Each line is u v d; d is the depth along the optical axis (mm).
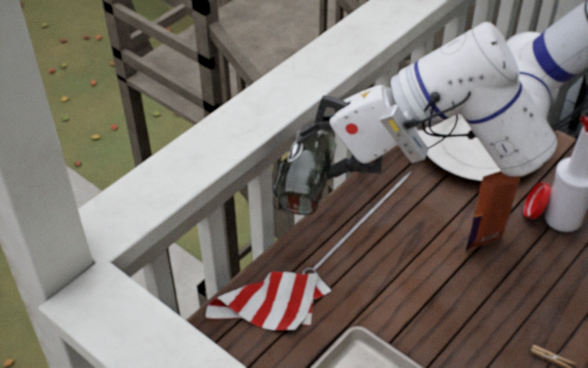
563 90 2695
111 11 5239
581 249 1527
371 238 1553
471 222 1576
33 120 1003
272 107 1462
